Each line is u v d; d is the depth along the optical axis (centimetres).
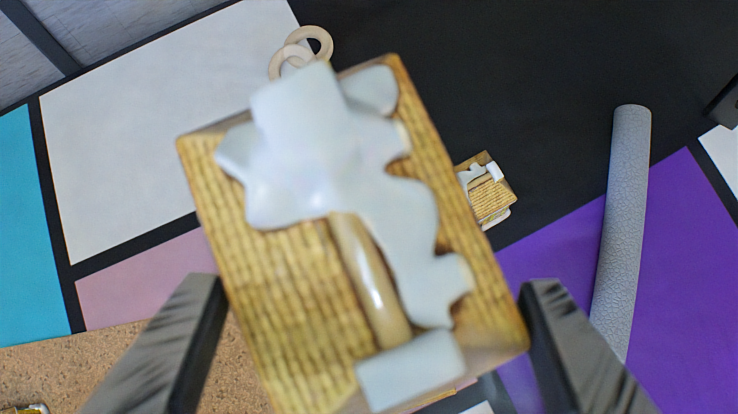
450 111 50.6
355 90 9.5
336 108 8.3
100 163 53.5
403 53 54.0
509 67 51.7
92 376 44.2
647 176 43.2
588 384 7.4
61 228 51.1
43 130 56.3
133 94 56.5
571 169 46.6
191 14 71.8
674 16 51.5
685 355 38.2
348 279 8.2
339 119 8.3
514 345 8.9
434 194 9.5
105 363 44.6
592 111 48.6
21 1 57.4
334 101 8.4
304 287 8.6
